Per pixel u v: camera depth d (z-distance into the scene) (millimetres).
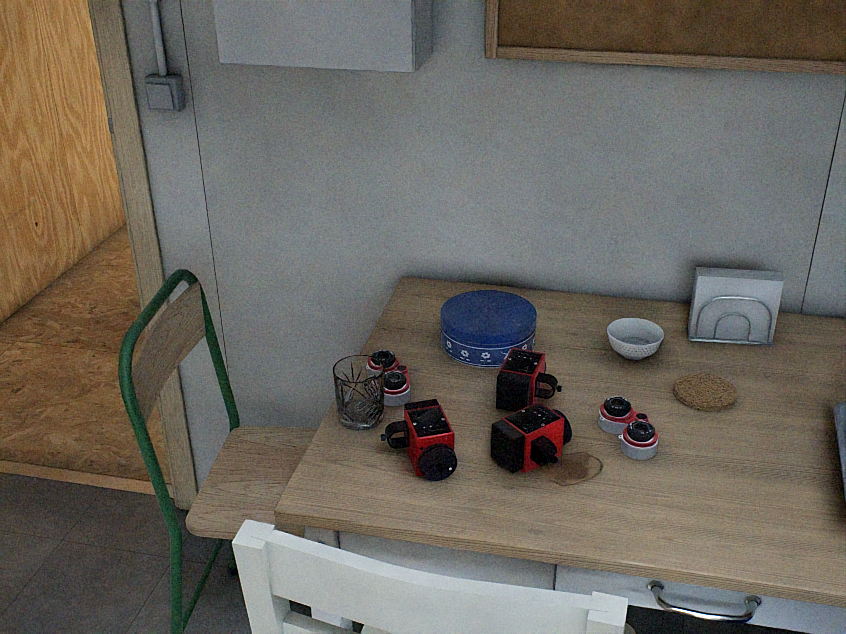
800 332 1776
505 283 1966
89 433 2775
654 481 1402
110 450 2703
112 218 3986
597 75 1724
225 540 2376
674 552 1273
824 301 1831
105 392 2962
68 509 2484
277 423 2281
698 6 1617
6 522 2442
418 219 1941
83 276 3666
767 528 1312
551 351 1725
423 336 1776
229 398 2006
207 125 1947
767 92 1673
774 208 1767
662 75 1699
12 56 3255
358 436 1506
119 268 3723
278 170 1959
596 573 1326
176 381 2276
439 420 1423
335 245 2013
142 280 2157
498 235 1918
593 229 1867
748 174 1748
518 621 936
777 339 1754
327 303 2087
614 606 913
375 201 1944
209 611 2172
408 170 1895
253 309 2139
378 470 1431
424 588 941
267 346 2179
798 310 1852
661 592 1298
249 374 2229
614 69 1712
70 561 2317
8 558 2328
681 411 1557
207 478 1869
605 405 1506
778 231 1786
